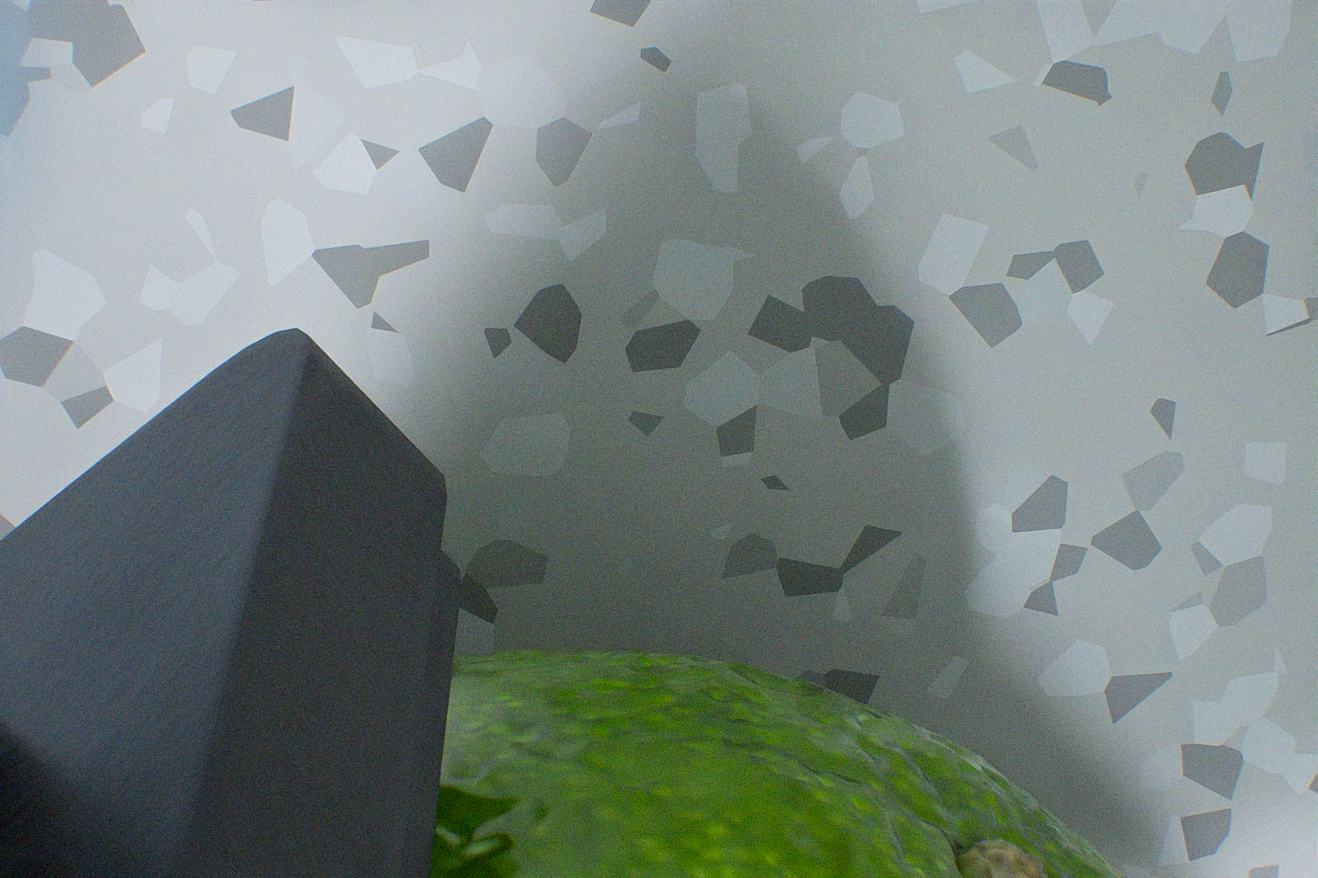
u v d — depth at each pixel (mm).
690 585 90
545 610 89
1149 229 88
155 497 57
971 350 88
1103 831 98
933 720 94
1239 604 95
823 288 86
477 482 87
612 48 82
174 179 81
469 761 62
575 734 64
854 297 87
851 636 92
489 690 67
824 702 70
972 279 87
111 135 80
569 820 60
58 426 83
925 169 85
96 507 60
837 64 83
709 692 67
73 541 59
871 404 88
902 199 85
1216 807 98
